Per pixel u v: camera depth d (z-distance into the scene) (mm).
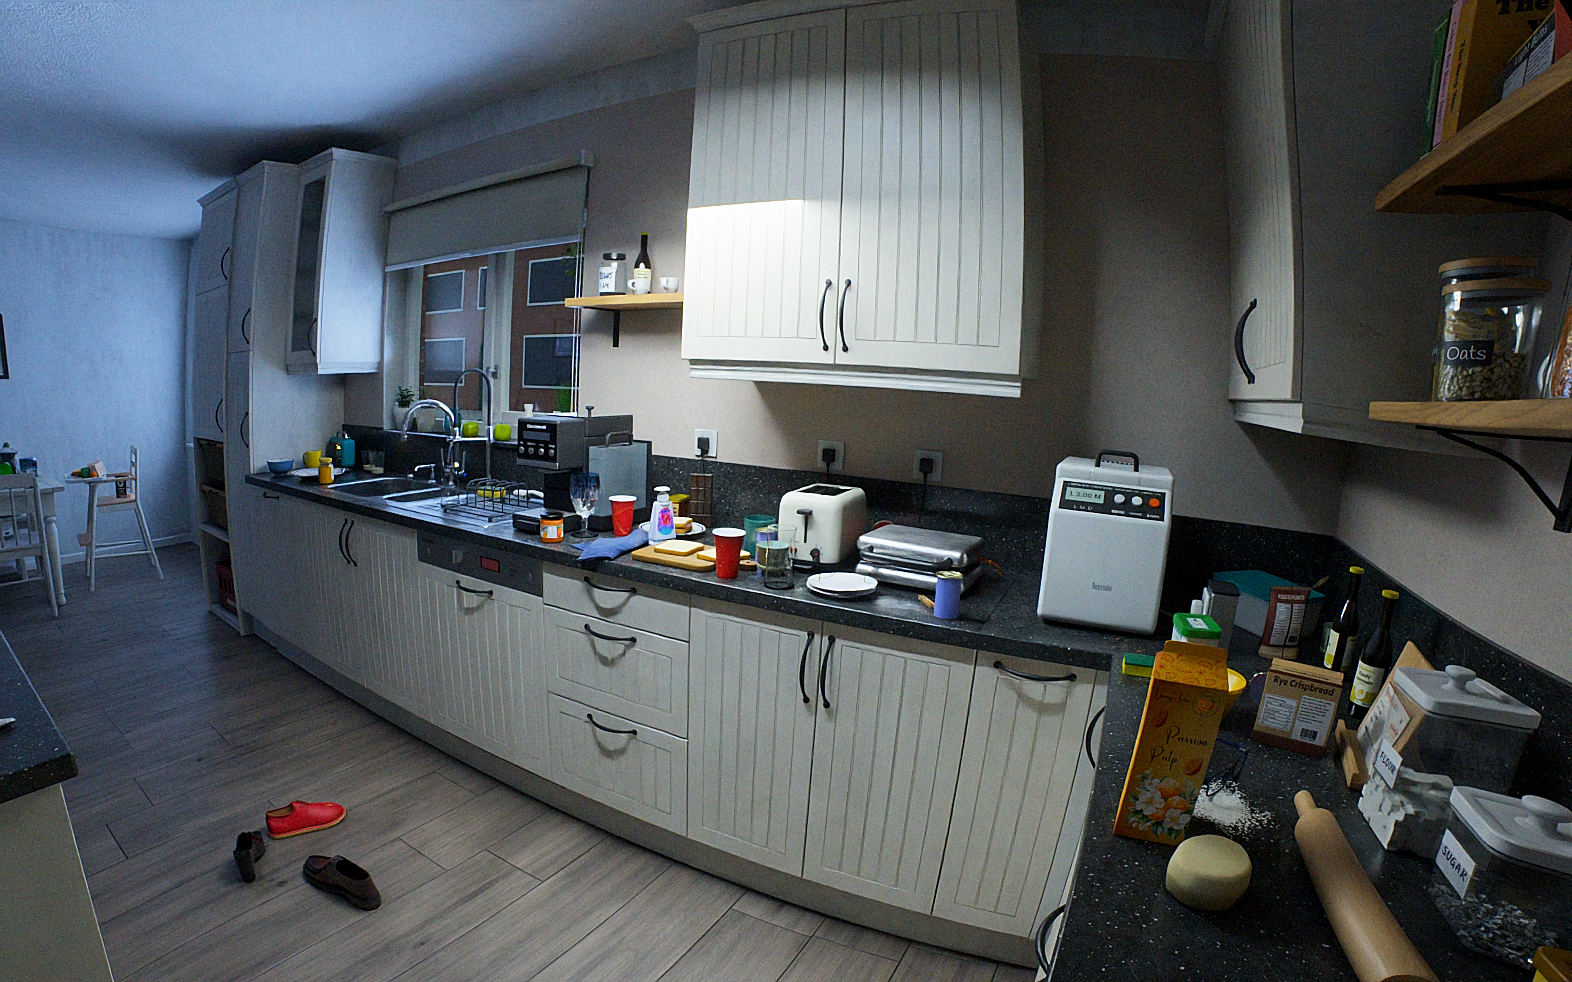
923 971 1573
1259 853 648
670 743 1894
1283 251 960
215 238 3083
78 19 1558
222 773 2053
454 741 2486
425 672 2394
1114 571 1417
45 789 662
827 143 1718
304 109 2459
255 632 3369
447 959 1482
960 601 1663
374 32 1888
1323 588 1562
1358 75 796
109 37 1649
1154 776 706
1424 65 755
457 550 2195
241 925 1398
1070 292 1834
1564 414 422
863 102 1660
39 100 2015
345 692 2864
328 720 2613
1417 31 753
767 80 1767
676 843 2032
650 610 1866
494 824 2119
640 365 2520
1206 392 1691
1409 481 1076
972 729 1500
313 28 1769
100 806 1707
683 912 1801
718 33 1813
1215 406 1684
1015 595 1720
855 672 1615
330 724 2584
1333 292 875
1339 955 481
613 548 1932
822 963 1616
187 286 4707
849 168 1701
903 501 2122
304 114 2518
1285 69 847
